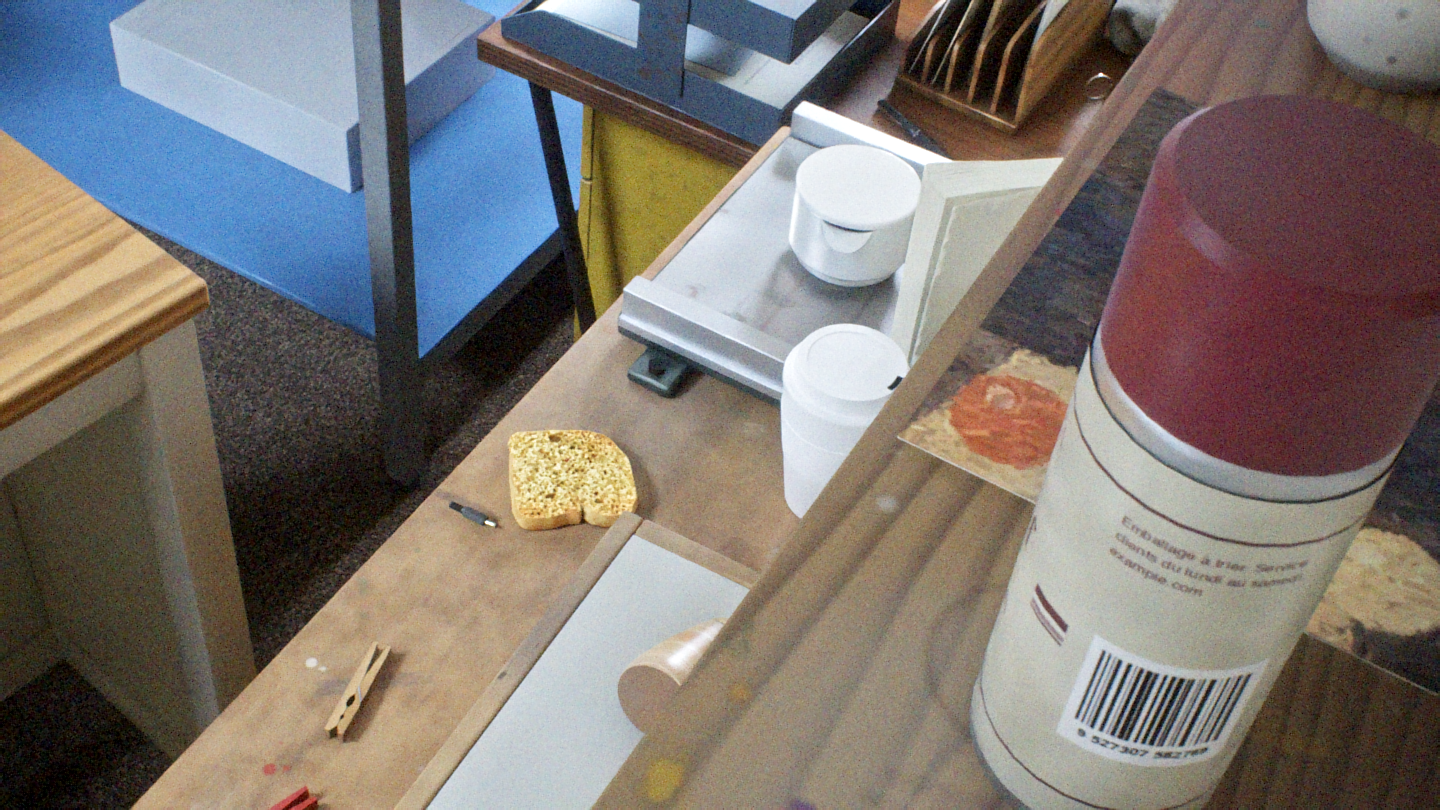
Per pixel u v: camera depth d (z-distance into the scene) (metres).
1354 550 0.515
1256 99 0.345
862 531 0.506
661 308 1.310
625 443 1.284
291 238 2.322
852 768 0.449
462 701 1.114
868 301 1.369
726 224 1.420
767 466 1.280
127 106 2.491
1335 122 0.341
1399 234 0.318
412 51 2.457
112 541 1.579
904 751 0.454
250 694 1.105
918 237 1.231
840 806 0.441
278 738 1.084
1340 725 0.472
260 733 1.086
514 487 1.227
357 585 1.172
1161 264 0.326
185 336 1.308
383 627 1.150
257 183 2.396
